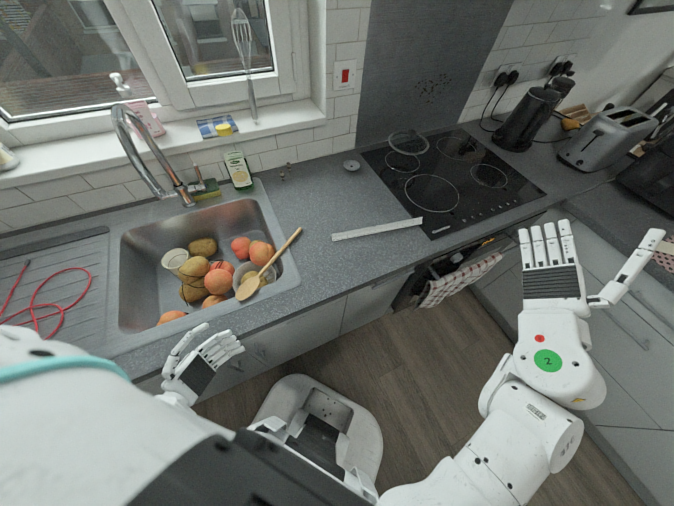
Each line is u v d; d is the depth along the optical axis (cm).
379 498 33.5
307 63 85.2
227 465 7.9
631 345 94.0
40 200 71.2
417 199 89.9
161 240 84.5
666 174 87.1
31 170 64.8
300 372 137.8
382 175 96.5
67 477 6.2
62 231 74.4
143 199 83.7
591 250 95.5
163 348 57.8
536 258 43.6
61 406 7.7
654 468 100.9
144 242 81.8
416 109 104.2
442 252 80.1
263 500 7.7
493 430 32.3
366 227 81.9
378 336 151.2
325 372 138.4
